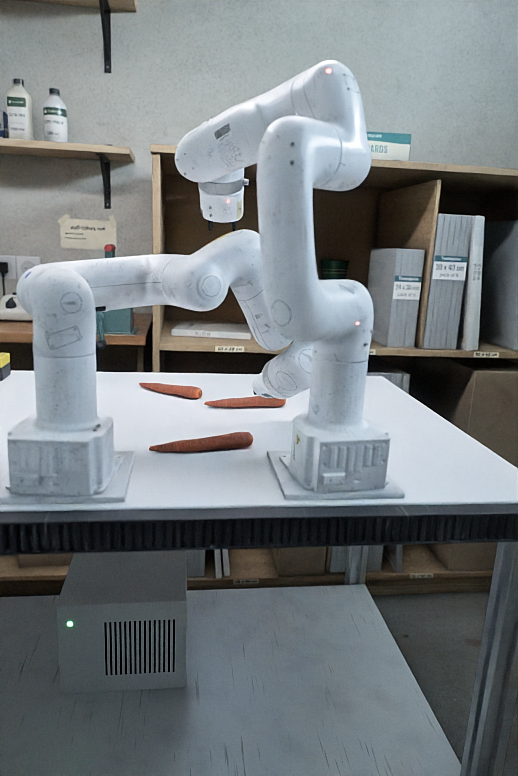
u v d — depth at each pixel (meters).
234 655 1.361
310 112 0.767
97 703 1.203
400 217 1.972
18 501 0.736
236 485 0.825
